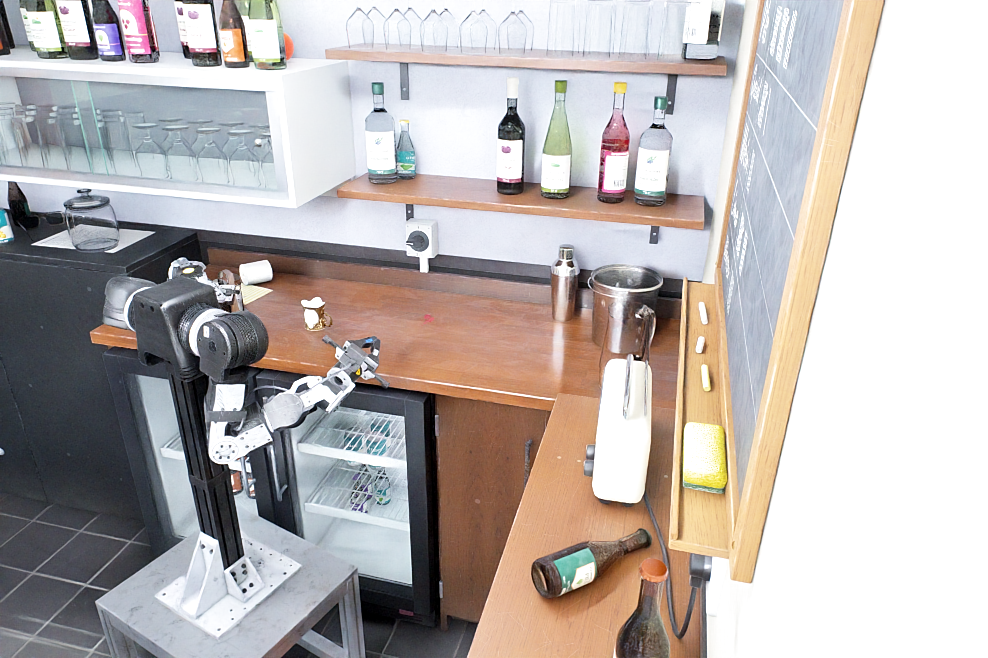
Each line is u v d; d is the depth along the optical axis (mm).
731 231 1176
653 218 1774
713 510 741
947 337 286
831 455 436
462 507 1929
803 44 667
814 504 463
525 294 2193
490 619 983
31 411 2490
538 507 1193
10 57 1958
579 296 2151
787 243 616
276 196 1861
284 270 2379
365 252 2289
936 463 281
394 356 1872
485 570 2005
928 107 342
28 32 2084
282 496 2035
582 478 1264
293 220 2313
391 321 2063
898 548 310
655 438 1378
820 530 440
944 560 264
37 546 2482
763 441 587
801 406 537
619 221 1799
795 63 702
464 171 2099
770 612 558
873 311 387
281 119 1768
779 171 717
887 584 318
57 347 2328
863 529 359
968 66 299
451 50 1826
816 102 564
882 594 322
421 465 1858
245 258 2398
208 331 1308
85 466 2541
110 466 2507
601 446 1143
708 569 871
